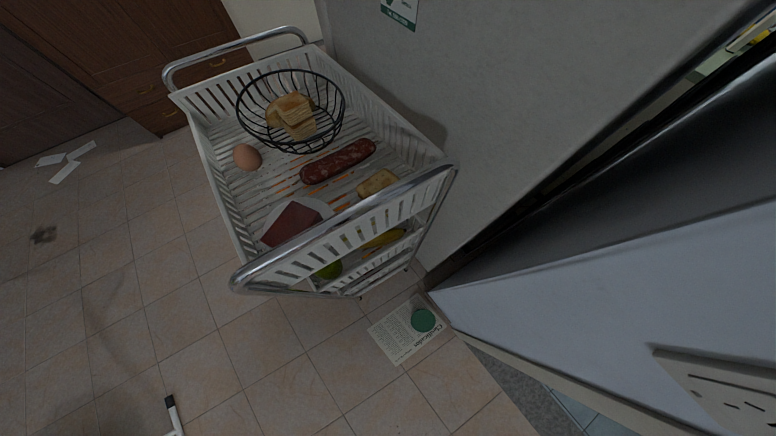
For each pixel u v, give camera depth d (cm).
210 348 87.3
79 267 101.2
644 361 16.5
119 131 147.2
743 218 8.0
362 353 88.6
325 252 25.5
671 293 12.1
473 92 23.4
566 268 18.9
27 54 103.3
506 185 27.8
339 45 41.5
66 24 80.9
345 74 34.8
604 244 15.2
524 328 33.4
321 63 41.1
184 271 102.1
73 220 113.5
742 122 16.4
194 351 86.5
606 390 23.4
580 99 15.3
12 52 99.7
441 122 31.2
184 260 104.6
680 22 9.4
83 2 79.2
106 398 76.7
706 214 9.4
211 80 34.7
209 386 80.9
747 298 9.1
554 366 31.8
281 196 33.7
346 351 88.8
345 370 85.5
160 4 93.1
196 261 104.6
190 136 143.7
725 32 13.7
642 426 20.0
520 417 77.7
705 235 9.4
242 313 94.4
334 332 92.2
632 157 45.2
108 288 96.9
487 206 33.9
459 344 90.4
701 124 26.5
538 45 15.4
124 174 128.9
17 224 111.5
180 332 89.6
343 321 94.3
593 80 14.0
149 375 81.4
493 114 23.0
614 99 13.6
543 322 27.5
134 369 82.1
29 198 120.0
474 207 37.2
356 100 38.3
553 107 17.4
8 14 70.2
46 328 87.4
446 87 26.2
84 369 80.9
